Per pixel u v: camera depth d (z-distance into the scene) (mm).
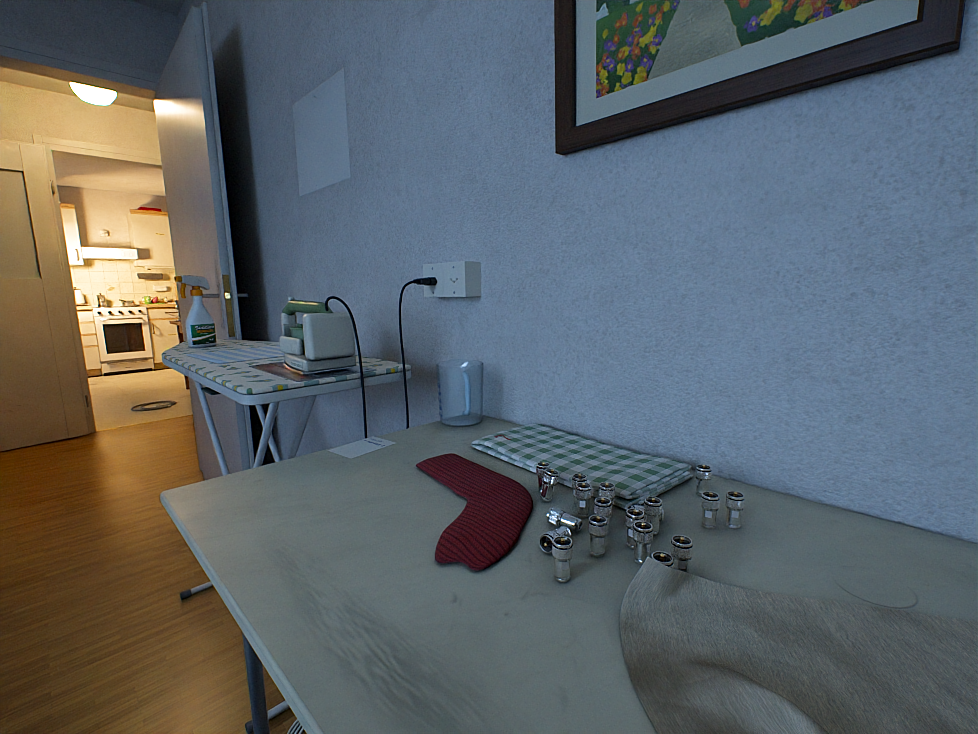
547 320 903
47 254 3235
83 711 1176
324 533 547
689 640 370
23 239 3152
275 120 1681
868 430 568
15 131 3132
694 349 707
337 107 1362
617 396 813
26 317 3183
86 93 2762
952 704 310
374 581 455
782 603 411
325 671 348
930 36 472
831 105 554
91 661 1336
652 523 526
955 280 498
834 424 592
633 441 801
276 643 377
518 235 928
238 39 1833
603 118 741
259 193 1878
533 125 868
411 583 451
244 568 480
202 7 1657
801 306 601
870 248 545
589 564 477
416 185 1142
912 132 508
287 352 1048
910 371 533
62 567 1802
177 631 1449
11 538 2025
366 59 1227
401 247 1220
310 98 1473
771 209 612
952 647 358
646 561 403
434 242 1120
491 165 956
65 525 2131
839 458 592
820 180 571
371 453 814
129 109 3526
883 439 559
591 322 832
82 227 6166
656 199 719
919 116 502
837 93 549
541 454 745
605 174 776
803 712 281
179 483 2583
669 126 689
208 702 1196
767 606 408
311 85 1458
